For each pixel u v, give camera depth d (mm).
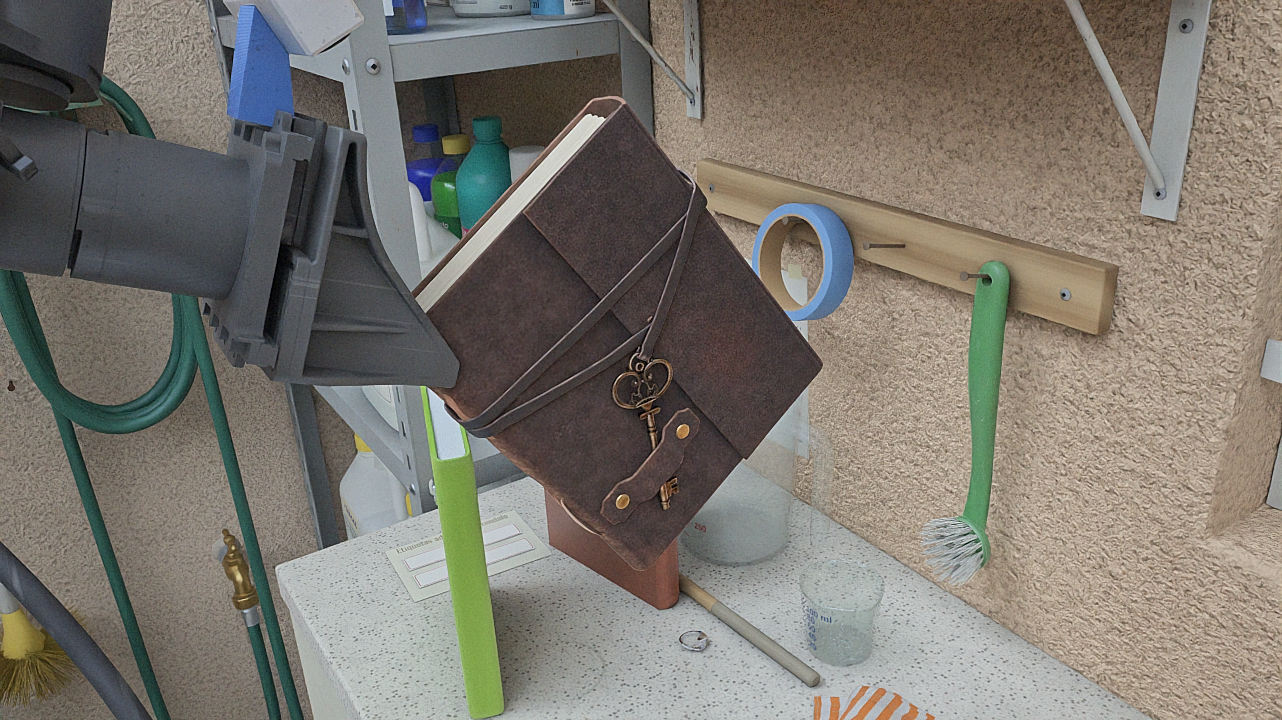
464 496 670
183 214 371
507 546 943
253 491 1505
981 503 763
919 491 857
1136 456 673
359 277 417
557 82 1195
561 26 956
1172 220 604
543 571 908
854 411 900
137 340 1351
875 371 864
